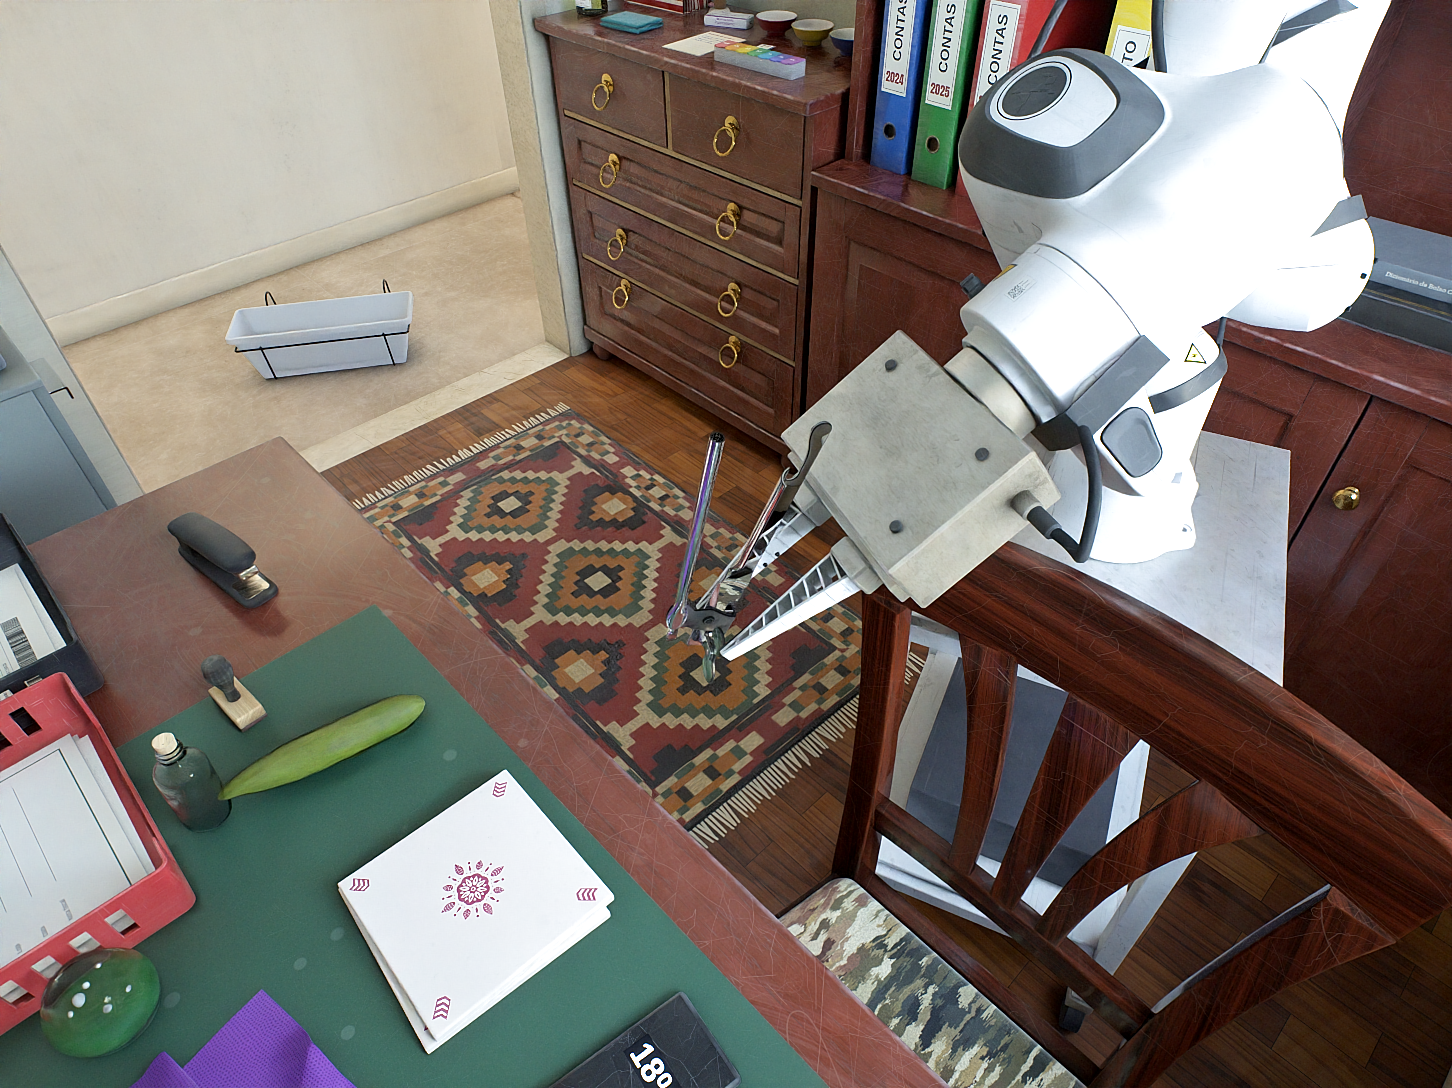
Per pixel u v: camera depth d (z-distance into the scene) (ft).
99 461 6.339
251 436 8.030
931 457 1.461
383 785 2.563
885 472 1.501
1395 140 4.477
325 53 9.579
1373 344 4.086
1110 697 2.462
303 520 3.397
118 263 9.206
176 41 8.634
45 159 8.384
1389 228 4.391
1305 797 2.136
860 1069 2.022
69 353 9.098
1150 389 2.840
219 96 9.102
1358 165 4.637
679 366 7.900
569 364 8.827
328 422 8.170
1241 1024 4.406
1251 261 1.360
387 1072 2.027
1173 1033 2.534
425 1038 2.055
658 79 6.353
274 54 9.256
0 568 3.198
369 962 2.204
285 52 9.316
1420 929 4.730
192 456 7.828
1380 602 4.411
